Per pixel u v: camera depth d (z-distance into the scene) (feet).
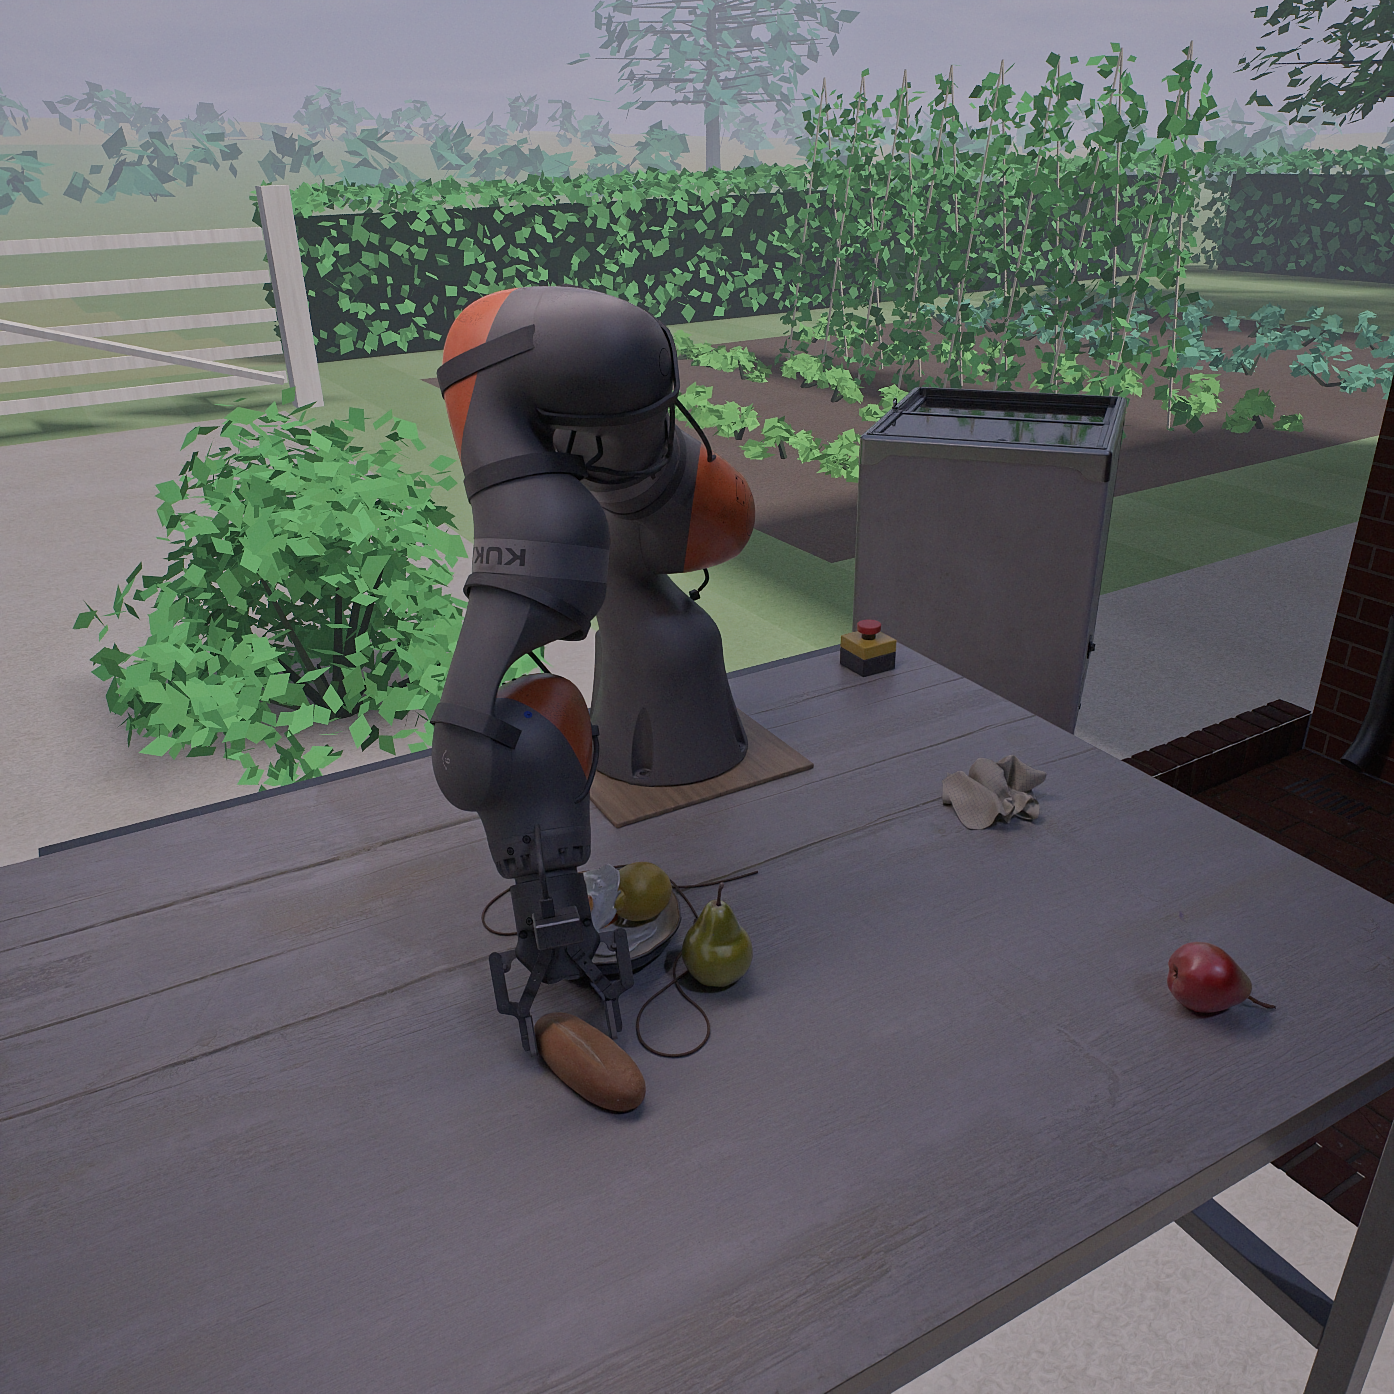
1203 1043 3.697
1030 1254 3.014
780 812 5.036
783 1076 3.610
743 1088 3.569
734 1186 3.234
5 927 4.413
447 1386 2.730
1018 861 4.651
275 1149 3.394
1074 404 11.262
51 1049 3.800
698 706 5.180
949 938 4.214
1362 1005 3.839
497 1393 2.711
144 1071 3.698
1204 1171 3.258
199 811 5.182
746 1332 2.835
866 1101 3.508
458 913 4.424
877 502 10.153
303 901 4.520
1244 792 10.986
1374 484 10.485
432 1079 3.635
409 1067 3.685
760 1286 2.949
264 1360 2.800
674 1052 3.718
